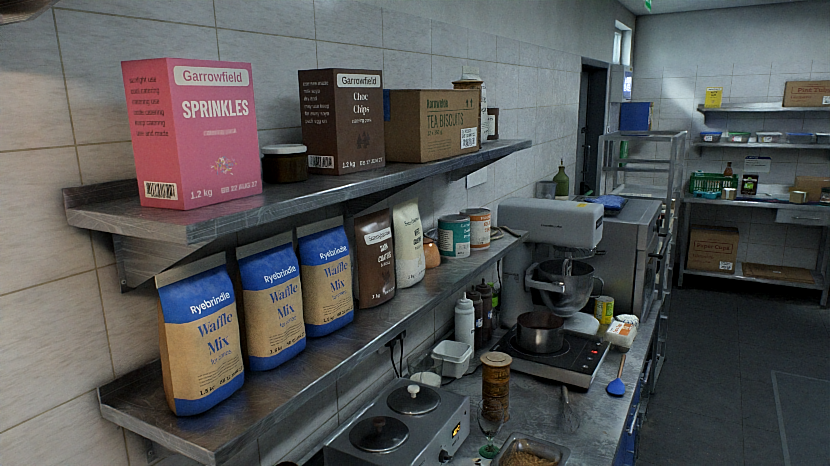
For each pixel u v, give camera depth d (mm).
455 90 1363
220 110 809
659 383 3527
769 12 4840
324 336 1126
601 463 1425
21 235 781
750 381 3526
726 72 5099
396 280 1456
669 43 5280
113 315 916
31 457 824
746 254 5343
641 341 2119
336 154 1081
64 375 855
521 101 2629
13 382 792
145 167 791
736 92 5093
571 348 1935
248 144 867
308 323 1113
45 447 840
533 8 2646
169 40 955
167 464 1042
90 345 886
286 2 1194
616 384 1785
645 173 5644
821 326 4317
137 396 911
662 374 3639
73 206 821
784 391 3397
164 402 891
